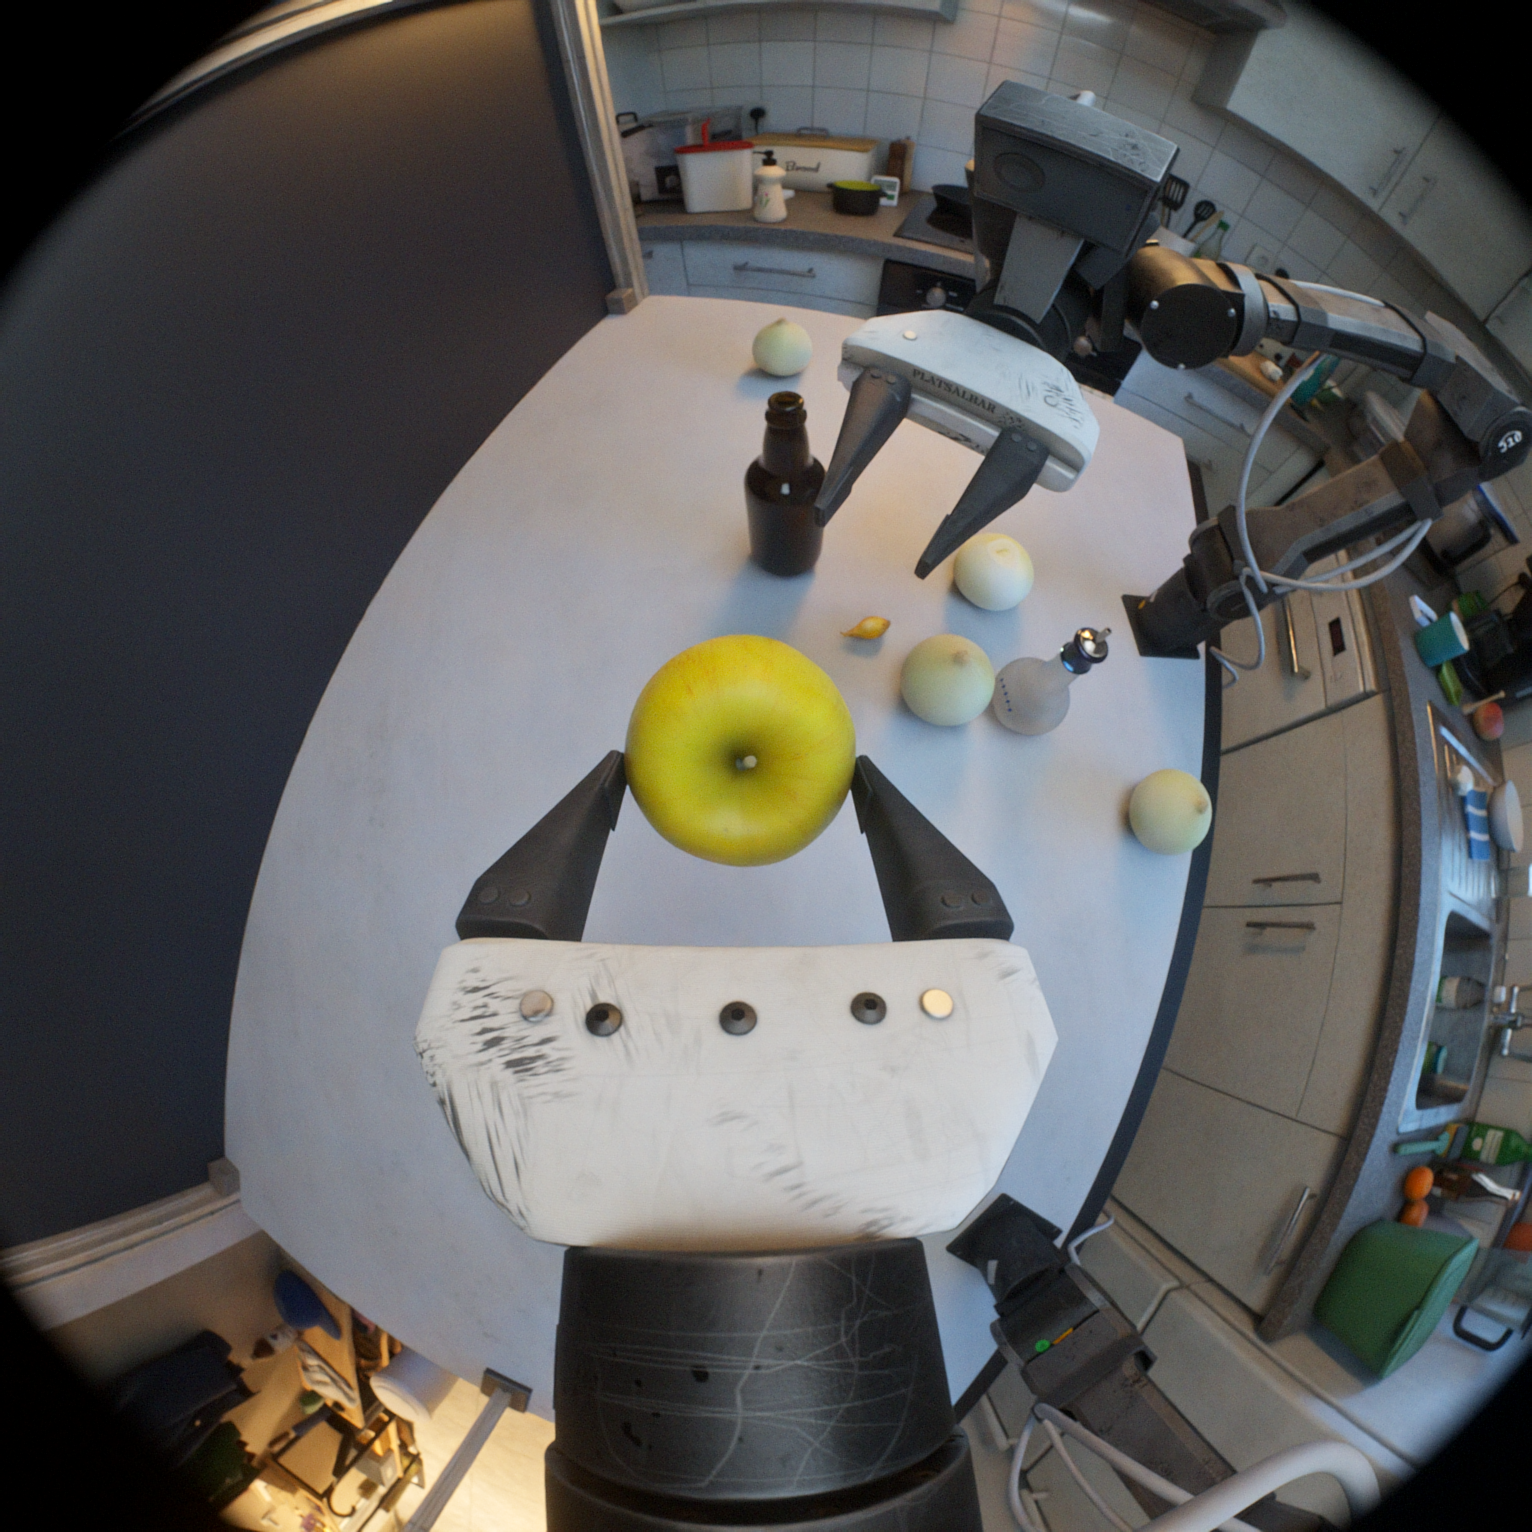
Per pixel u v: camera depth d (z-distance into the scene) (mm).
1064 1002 376
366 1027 359
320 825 404
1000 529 484
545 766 420
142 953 229
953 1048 69
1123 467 520
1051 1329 188
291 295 180
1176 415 814
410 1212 312
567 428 521
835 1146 56
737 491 490
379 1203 311
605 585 462
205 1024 305
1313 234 359
